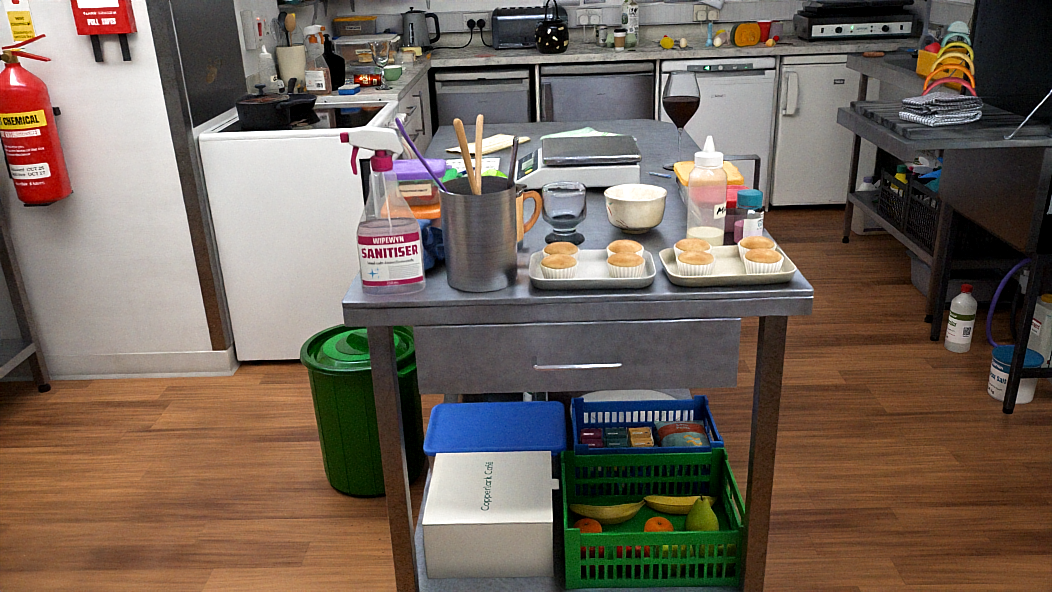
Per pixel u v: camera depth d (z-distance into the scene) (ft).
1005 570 6.726
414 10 15.727
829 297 11.960
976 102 8.089
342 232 9.878
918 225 11.228
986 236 10.705
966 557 6.883
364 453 7.700
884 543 7.078
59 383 10.362
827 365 10.061
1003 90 9.376
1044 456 8.161
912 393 9.373
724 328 4.560
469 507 5.643
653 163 7.163
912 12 15.196
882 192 12.396
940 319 10.442
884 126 8.523
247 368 10.554
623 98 14.893
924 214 11.047
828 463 8.185
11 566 7.216
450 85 15.032
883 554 6.953
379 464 7.770
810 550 7.031
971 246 11.114
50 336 10.254
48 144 8.906
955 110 8.048
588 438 6.470
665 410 6.923
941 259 10.718
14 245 9.821
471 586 5.583
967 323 10.075
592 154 6.355
